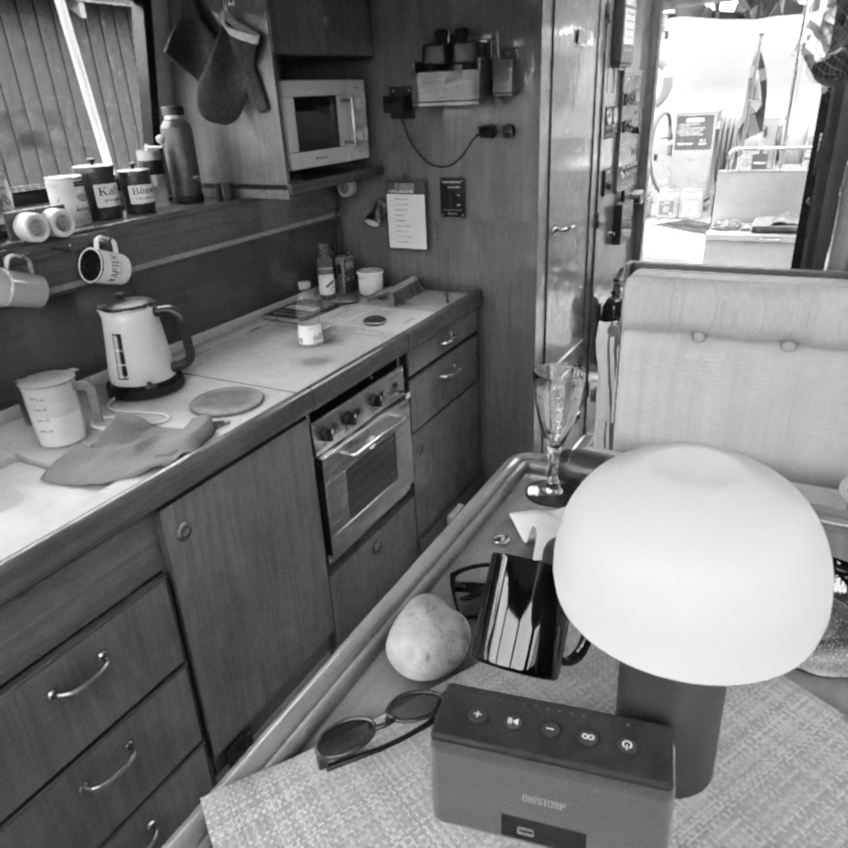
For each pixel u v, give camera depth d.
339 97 2.269
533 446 2.637
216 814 0.543
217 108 2.003
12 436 1.573
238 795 0.558
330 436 1.797
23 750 1.187
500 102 2.216
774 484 0.468
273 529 1.679
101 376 1.847
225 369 1.908
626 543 0.451
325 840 0.537
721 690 0.525
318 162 2.227
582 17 2.386
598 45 2.567
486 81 2.160
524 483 1.019
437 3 2.192
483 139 2.285
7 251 1.578
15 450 1.507
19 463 1.486
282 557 1.728
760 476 0.472
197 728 1.557
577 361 2.984
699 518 0.440
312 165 2.204
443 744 0.511
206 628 1.529
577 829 0.503
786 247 4.973
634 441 1.664
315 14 2.067
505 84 2.138
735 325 1.458
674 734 0.531
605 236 3.048
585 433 3.265
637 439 1.658
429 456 2.358
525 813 0.512
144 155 1.989
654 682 0.520
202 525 1.467
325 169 2.454
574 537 0.488
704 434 1.573
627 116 2.999
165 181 2.046
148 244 1.911
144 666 1.391
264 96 1.994
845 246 1.426
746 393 1.500
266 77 1.978
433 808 0.545
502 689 0.668
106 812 1.368
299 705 0.645
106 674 1.312
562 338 2.768
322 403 1.748
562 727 0.510
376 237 2.608
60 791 1.266
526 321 2.457
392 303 2.442
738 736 0.611
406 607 0.702
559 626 0.619
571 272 2.734
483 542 0.890
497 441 2.703
